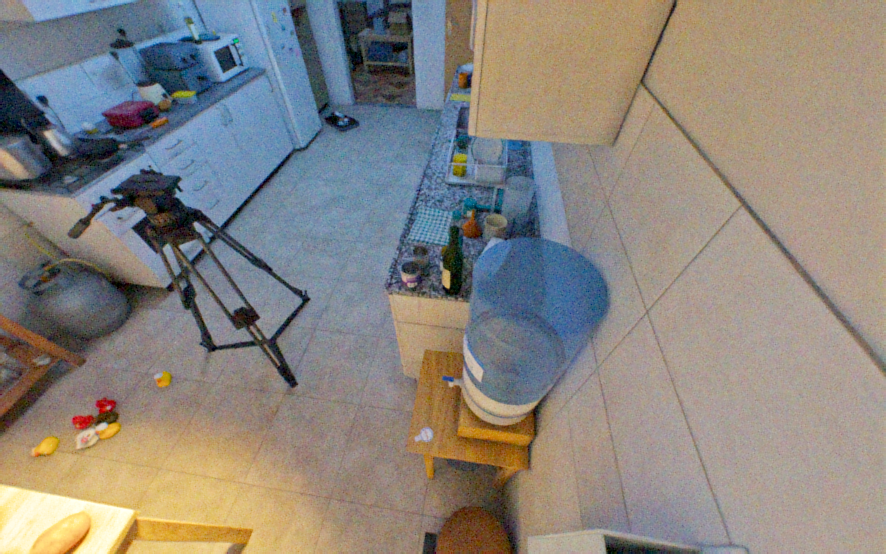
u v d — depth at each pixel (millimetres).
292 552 1357
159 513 1445
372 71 5727
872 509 207
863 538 210
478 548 1094
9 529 811
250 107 2875
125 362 1939
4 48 1726
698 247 391
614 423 547
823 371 243
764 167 319
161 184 1134
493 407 877
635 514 460
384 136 3991
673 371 412
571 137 673
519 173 1740
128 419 1717
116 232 1844
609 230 650
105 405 1716
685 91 459
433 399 1194
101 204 1099
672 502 388
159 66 2339
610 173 675
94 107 2151
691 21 463
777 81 315
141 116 2117
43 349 1758
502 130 682
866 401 216
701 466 350
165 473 1550
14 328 1615
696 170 409
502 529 1142
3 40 1719
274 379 1869
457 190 1628
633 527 461
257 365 1928
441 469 1564
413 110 4545
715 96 398
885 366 211
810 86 282
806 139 280
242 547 1367
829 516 229
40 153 1718
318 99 4300
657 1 499
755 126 335
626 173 602
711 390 347
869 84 238
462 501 1478
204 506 1463
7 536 802
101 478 1535
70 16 1980
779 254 288
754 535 283
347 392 1819
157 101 2309
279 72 3090
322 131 4083
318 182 3283
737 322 324
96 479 1532
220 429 1685
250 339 2048
